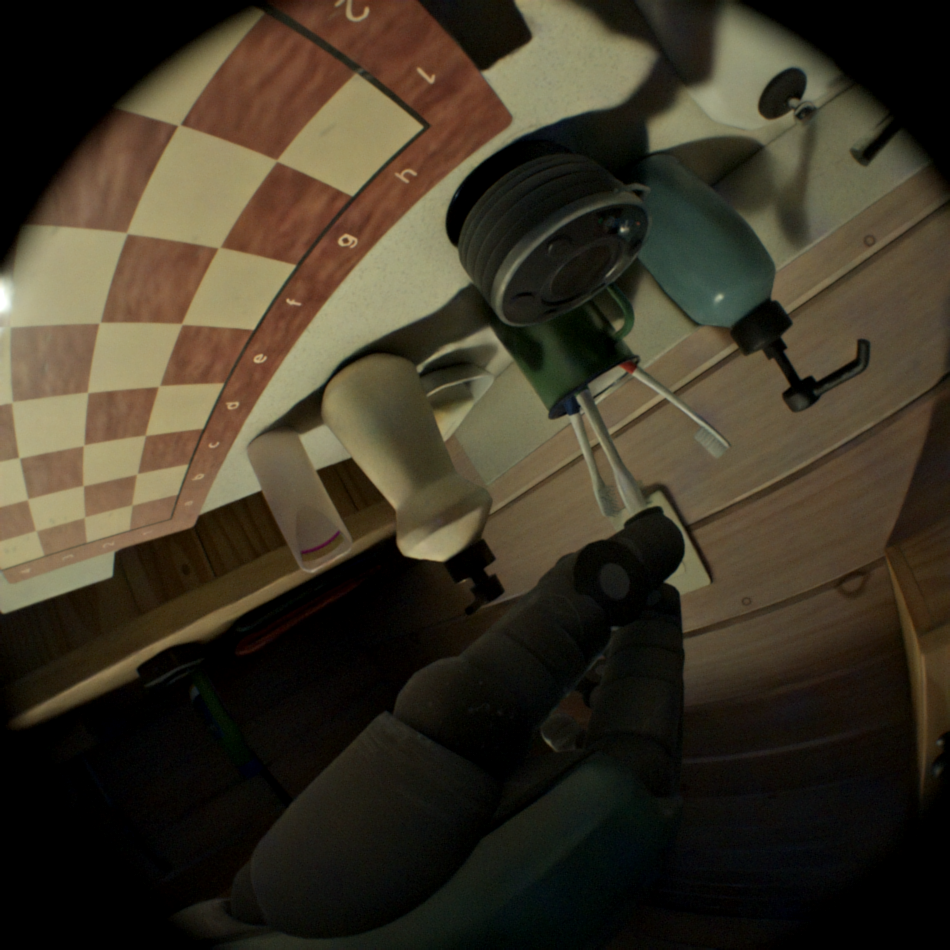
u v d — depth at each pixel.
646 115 0.125
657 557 0.074
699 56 0.075
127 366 0.067
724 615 0.358
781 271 0.225
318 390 0.234
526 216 0.123
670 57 0.082
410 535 0.221
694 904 0.573
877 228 0.151
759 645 0.339
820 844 0.308
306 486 0.238
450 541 0.226
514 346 0.267
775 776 0.354
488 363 0.369
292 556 0.399
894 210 0.132
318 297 0.102
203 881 0.346
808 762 0.317
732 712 0.379
